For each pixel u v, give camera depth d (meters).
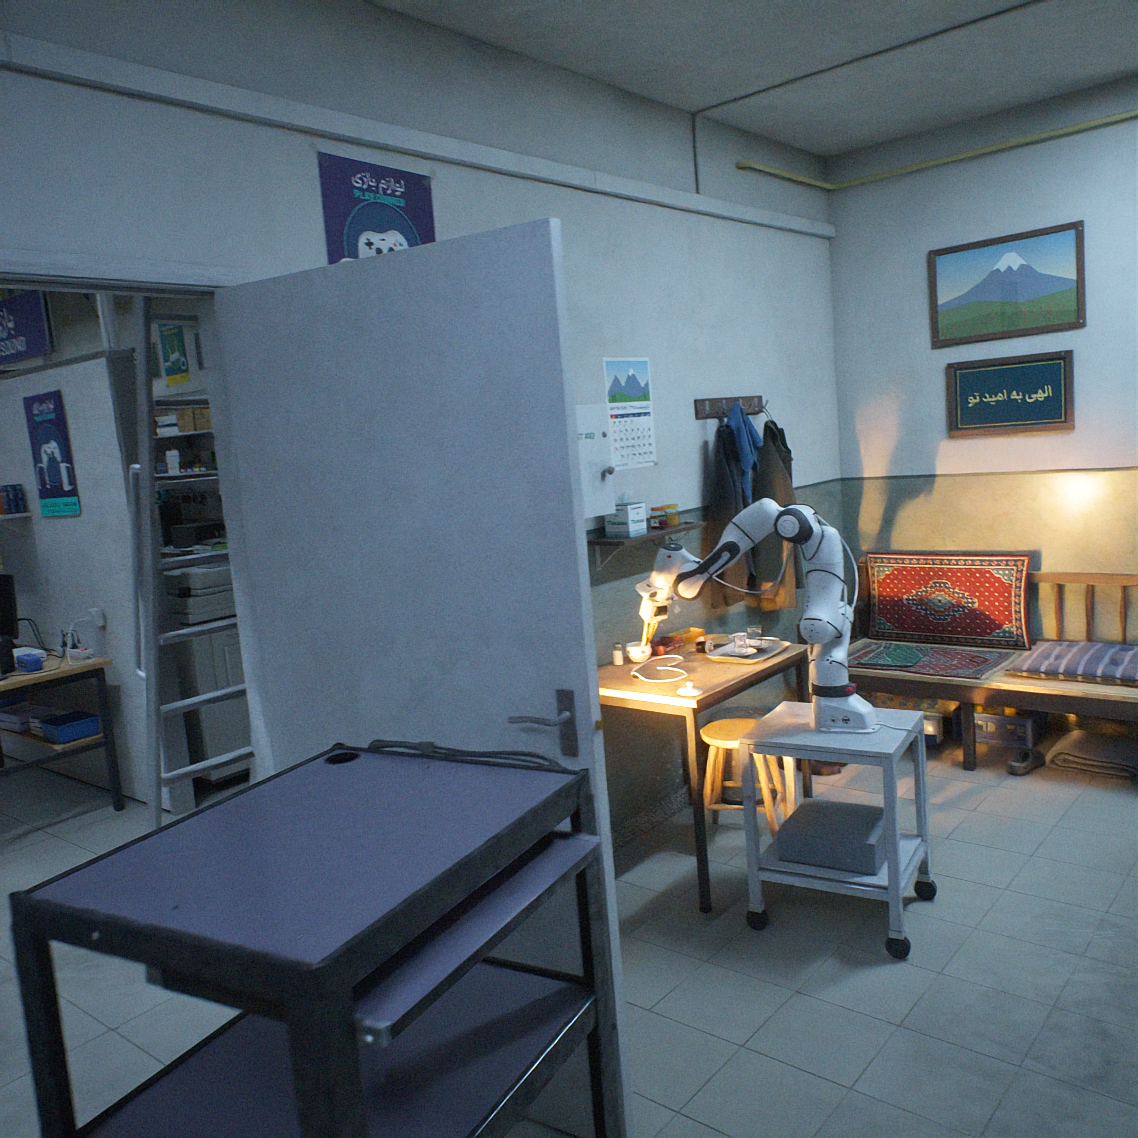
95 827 4.646
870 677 4.613
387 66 2.973
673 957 3.091
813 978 2.918
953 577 4.883
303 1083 1.159
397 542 2.355
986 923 3.146
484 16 3.076
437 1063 1.575
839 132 4.707
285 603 2.590
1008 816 3.921
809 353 5.068
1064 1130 2.259
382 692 2.457
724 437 4.246
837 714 3.111
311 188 2.777
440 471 2.255
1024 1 3.349
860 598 5.329
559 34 3.261
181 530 8.758
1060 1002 2.720
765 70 3.771
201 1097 1.546
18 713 5.018
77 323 10.531
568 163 3.608
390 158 2.986
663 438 4.098
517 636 2.213
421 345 2.227
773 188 4.750
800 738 3.078
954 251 4.808
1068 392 4.584
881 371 5.138
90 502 4.754
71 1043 2.926
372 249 2.934
